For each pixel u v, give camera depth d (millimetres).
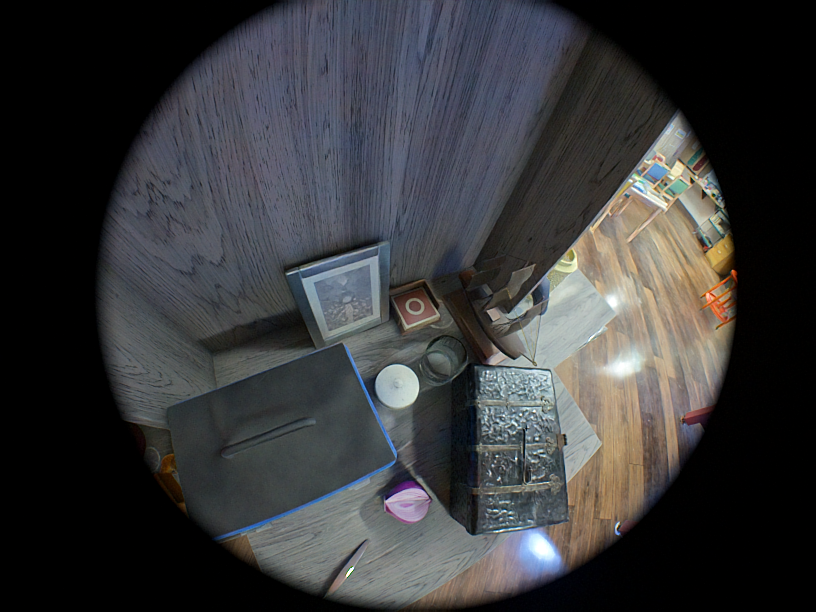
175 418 235
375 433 282
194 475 207
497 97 310
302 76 194
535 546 1053
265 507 210
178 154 185
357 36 184
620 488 1276
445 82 263
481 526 281
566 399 546
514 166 457
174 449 215
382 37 194
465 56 242
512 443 357
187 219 241
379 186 356
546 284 652
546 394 413
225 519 190
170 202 214
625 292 2451
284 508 214
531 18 220
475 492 308
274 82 186
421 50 220
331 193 326
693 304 2684
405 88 251
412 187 388
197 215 245
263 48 157
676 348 2124
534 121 377
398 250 508
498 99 313
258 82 178
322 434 270
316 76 200
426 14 188
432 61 235
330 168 294
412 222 458
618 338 2044
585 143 347
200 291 331
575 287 993
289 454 249
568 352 798
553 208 448
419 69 238
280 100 202
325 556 306
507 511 295
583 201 389
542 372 438
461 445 400
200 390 360
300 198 307
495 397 397
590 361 1847
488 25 216
